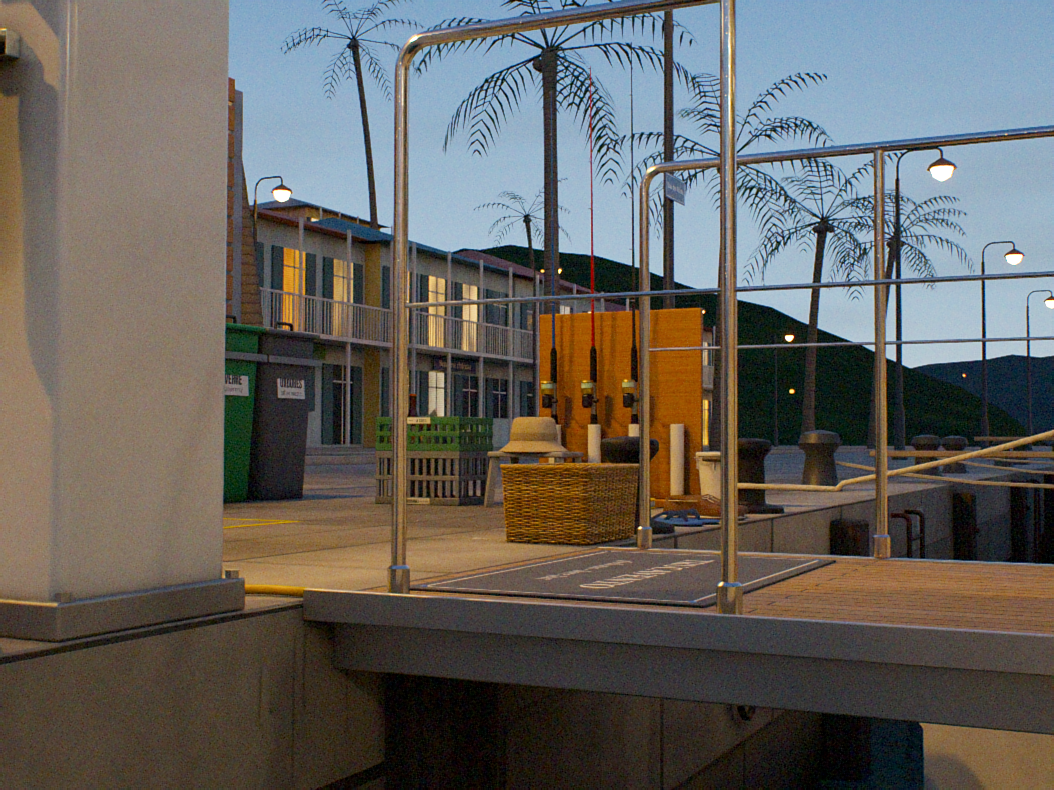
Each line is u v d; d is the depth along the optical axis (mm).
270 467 5777
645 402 3167
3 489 1746
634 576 2481
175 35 1912
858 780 5315
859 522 5398
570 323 5553
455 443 5333
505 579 2418
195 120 1948
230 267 6263
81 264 1740
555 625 1923
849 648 1736
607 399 5467
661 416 5361
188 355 1928
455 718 2323
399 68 2178
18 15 1765
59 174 1725
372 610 2061
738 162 3087
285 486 5879
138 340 1835
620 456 3756
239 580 1996
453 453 5333
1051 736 3946
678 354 5338
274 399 5788
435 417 5376
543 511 3322
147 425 1849
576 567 2656
